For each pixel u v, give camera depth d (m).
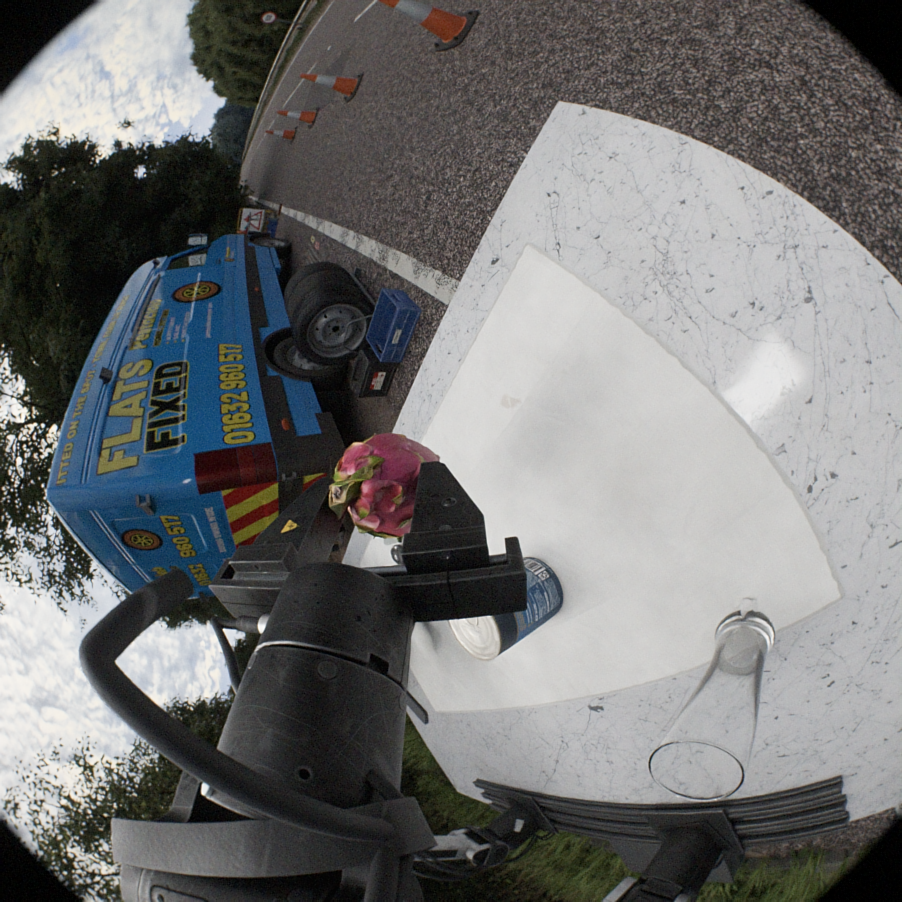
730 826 0.125
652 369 0.253
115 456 1.381
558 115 0.241
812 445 0.150
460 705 0.600
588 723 0.341
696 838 0.142
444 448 0.509
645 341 0.252
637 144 0.194
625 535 0.295
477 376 0.430
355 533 0.894
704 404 0.220
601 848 1.052
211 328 2.403
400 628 0.109
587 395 0.310
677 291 0.218
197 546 1.982
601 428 0.304
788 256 0.133
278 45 16.447
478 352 0.421
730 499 0.210
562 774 0.381
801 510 0.159
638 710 0.282
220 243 3.714
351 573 0.113
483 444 0.440
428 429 0.535
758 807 0.113
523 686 0.433
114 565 1.658
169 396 1.811
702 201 0.173
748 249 0.158
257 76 23.860
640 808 0.248
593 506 0.322
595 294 0.281
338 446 2.146
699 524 0.234
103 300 5.493
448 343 0.466
